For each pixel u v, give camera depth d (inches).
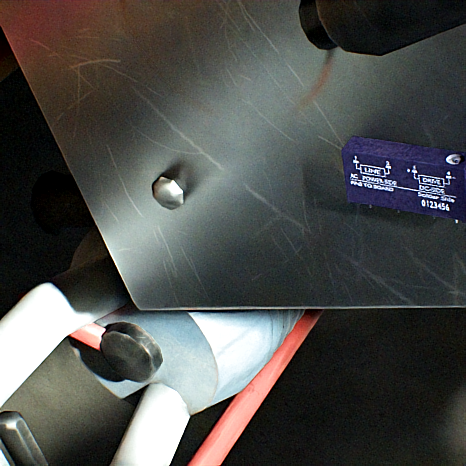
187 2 17.42
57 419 90.06
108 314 26.01
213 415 81.52
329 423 76.68
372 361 72.06
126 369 25.92
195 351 25.36
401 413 73.28
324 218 18.41
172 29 17.81
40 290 23.86
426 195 16.82
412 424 73.35
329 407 75.90
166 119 18.80
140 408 26.27
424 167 16.59
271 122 17.89
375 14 14.60
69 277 24.35
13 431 23.06
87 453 90.64
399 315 69.15
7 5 19.05
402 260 18.15
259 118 17.95
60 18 18.69
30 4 18.82
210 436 30.11
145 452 25.62
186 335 25.22
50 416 90.27
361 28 14.79
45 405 89.81
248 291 19.99
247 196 18.88
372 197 17.27
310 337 73.37
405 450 74.83
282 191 18.50
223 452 29.97
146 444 25.71
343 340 72.23
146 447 25.68
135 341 25.40
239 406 30.81
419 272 18.12
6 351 22.73
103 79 18.95
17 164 77.10
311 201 18.35
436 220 17.46
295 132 17.78
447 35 15.79
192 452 84.73
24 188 78.02
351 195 17.43
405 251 18.03
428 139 16.79
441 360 69.52
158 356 25.68
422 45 16.04
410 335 69.58
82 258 26.04
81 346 27.03
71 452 91.53
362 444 76.32
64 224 33.34
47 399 89.29
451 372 69.66
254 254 19.48
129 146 19.47
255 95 17.76
